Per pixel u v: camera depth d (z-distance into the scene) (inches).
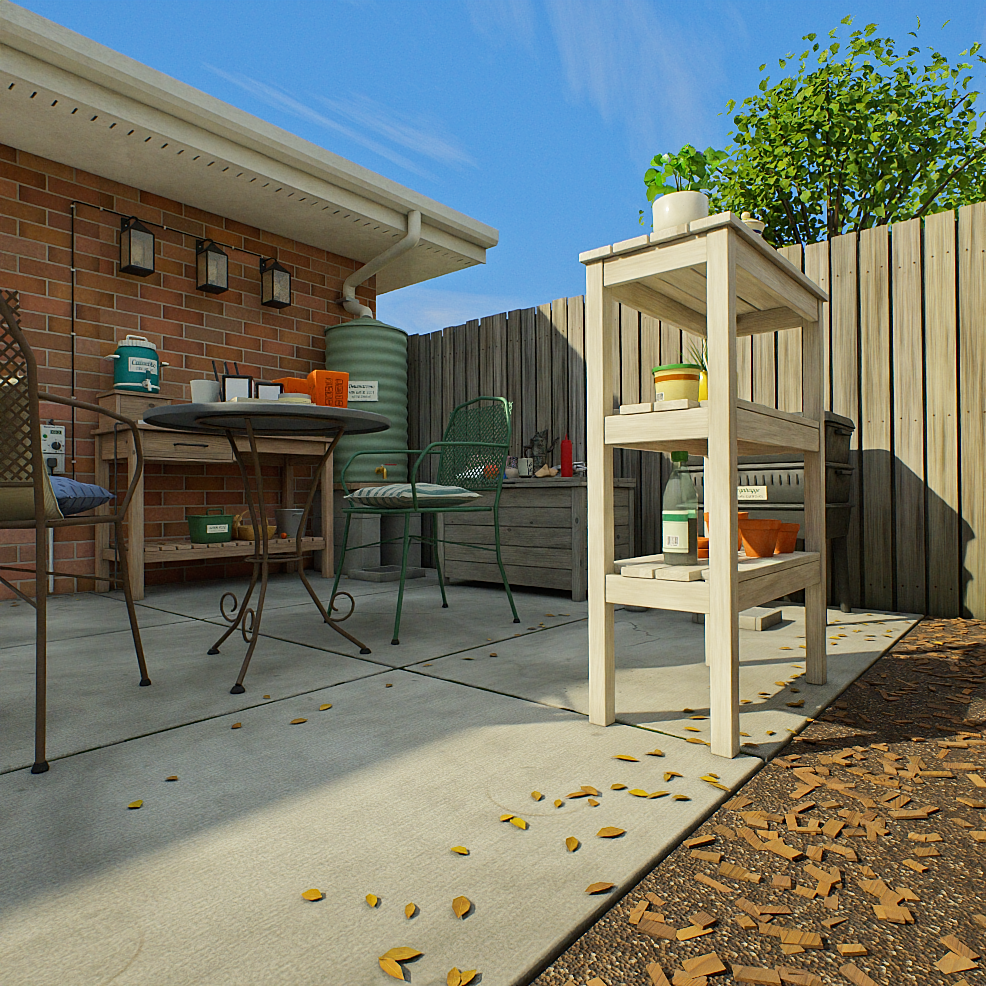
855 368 109.88
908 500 104.95
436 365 173.80
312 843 35.83
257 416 66.61
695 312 69.20
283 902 30.63
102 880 32.48
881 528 107.45
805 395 65.83
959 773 44.85
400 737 51.54
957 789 42.43
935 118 181.84
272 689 64.64
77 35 104.45
